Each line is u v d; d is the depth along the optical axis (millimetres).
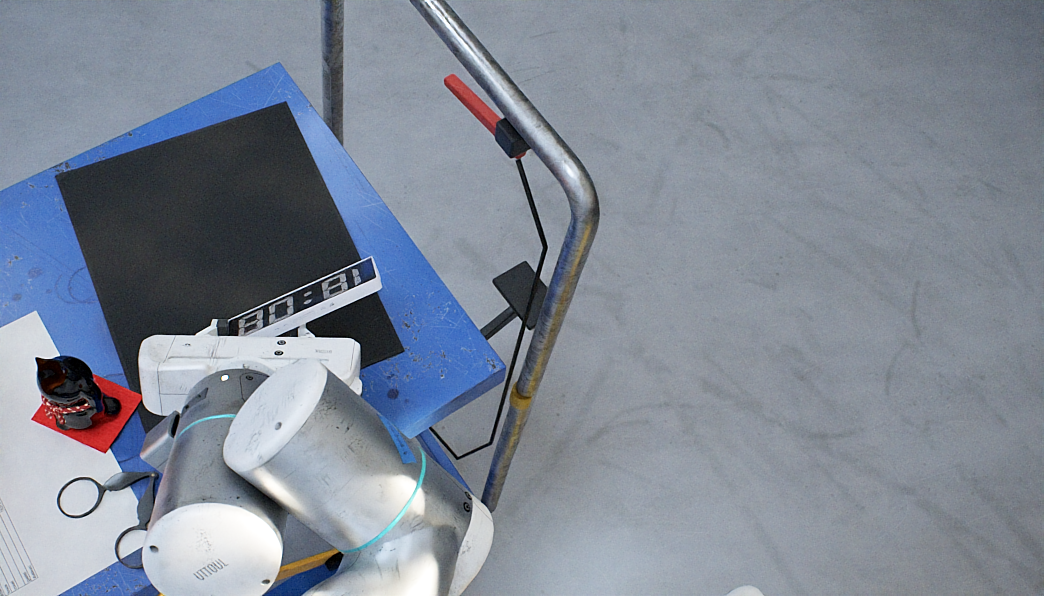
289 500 761
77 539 1034
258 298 1163
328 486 753
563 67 2320
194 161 1237
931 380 2040
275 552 764
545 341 1181
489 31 2351
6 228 1182
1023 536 1911
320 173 1243
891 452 1966
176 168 1231
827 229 2180
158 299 1154
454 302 1183
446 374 1143
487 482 1585
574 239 1009
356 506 766
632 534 1858
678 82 2326
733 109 2303
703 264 2119
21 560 1021
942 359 2063
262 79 1302
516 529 1847
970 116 2345
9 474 1057
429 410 1122
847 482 1932
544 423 1940
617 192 2182
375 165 2167
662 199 2183
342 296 1029
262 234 1200
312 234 1205
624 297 2072
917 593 1849
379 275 1076
